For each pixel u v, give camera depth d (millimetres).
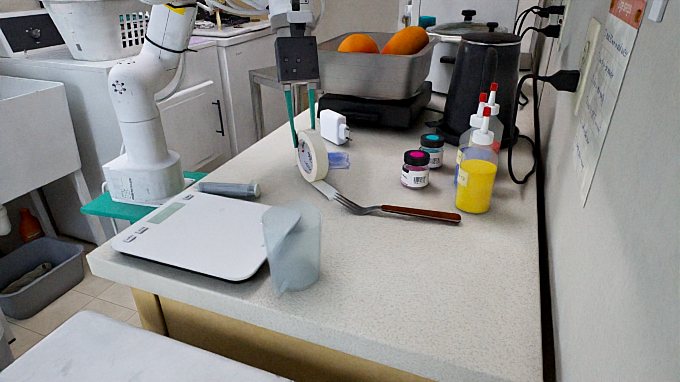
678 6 285
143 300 614
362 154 882
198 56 2036
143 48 897
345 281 529
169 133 1890
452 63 1167
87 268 1985
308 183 767
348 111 996
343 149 906
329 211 679
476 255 575
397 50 1016
